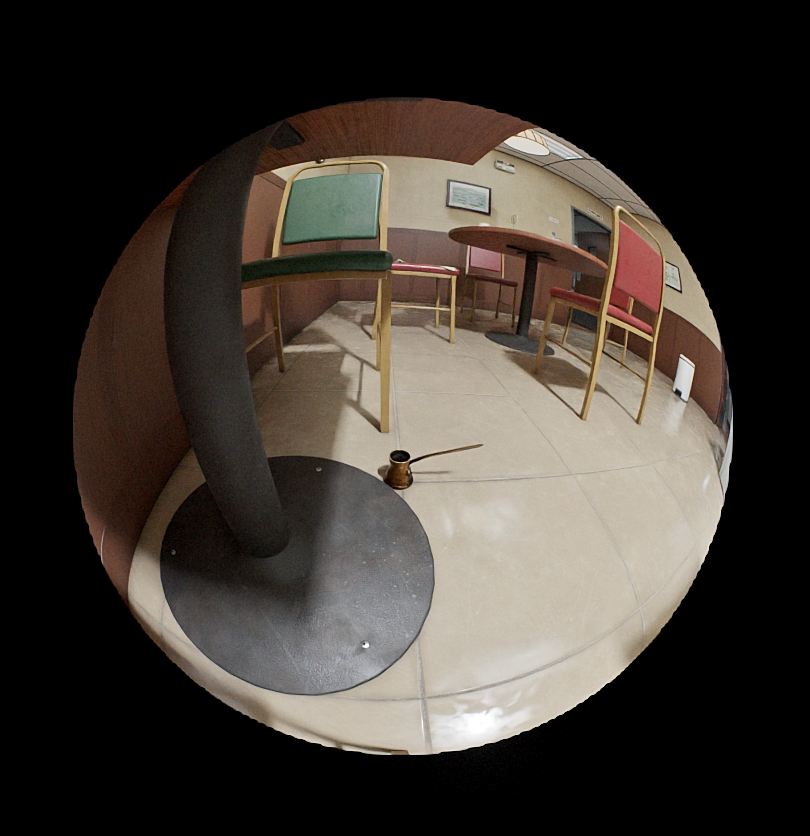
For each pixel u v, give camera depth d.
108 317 0.187
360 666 0.247
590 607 0.307
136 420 0.369
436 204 2.556
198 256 0.138
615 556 0.392
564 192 2.208
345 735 0.123
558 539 0.455
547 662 0.235
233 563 0.336
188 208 0.098
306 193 0.681
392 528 0.462
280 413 0.801
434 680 0.239
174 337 0.166
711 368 1.188
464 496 0.562
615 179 0.782
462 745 0.088
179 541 0.349
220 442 0.231
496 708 0.174
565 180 2.035
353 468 0.598
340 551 0.402
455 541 0.463
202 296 0.161
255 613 0.279
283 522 0.353
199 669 0.139
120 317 0.241
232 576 0.319
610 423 0.894
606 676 0.126
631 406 1.088
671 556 0.323
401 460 0.589
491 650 0.278
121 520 0.264
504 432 0.785
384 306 0.593
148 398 0.413
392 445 0.701
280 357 1.043
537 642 0.275
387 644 0.283
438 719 0.170
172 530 0.366
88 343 0.122
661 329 2.251
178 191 0.134
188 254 0.130
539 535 0.468
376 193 0.721
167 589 0.252
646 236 1.667
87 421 0.170
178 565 0.304
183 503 0.435
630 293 0.642
